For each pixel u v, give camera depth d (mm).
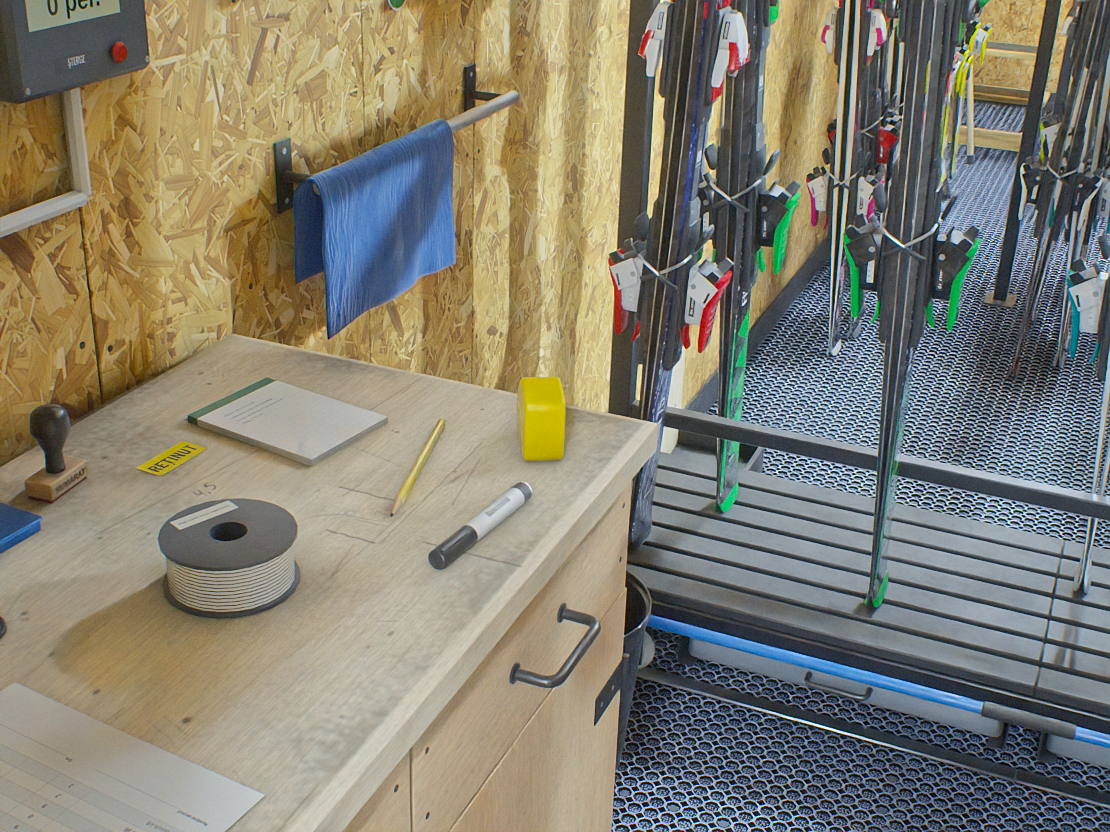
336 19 1584
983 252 4692
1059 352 3781
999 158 5802
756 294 3769
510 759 1152
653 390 2318
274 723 893
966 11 1901
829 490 2684
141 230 1341
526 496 1153
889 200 2058
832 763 2290
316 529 1113
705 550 2468
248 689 924
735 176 2364
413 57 1768
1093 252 4735
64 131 1218
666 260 2266
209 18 1373
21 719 886
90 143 1252
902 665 2211
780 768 2282
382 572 1058
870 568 2279
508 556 1085
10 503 1134
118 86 1271
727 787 2236
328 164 1629
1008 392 3661
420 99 1807
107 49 1195
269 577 1041
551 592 1164
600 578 1285
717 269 2252
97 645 962
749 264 2395
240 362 1403
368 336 1802
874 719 2406
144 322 1373
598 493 1182
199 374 1373
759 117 2318
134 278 1345
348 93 1639
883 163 3753
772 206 2336
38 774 840
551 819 1293
